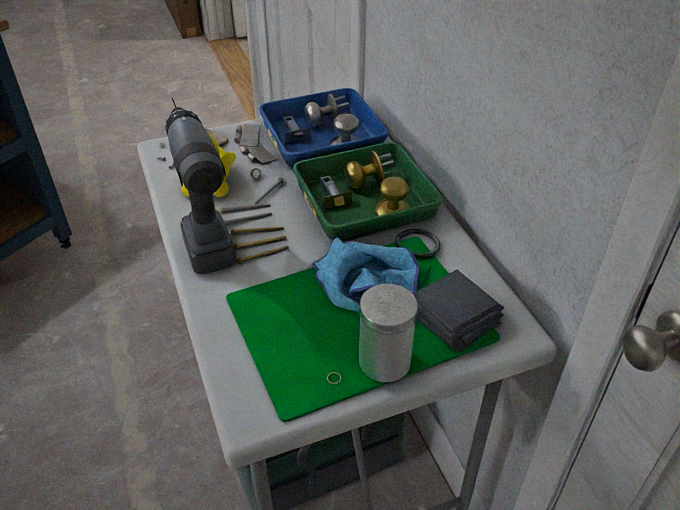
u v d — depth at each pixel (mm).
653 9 713
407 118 1386
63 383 1880
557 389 1057
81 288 2159
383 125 1386
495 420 1341
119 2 3909
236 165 1356
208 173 931
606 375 951
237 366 976
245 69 3281
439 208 1253
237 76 3227
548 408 1130
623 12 754
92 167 2663
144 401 1835
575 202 922
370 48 1482
